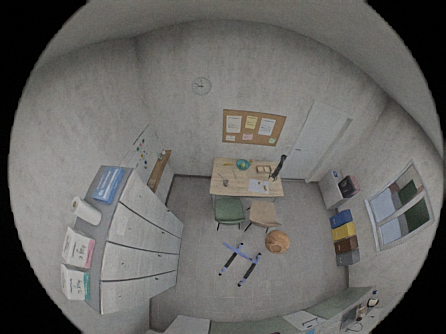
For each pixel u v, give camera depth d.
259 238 2.176
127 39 0.631
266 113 1.630
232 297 1.462
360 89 0.966
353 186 1.774
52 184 0.307
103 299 0.237
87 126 0.626
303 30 0.564
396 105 0.631
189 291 1.485
